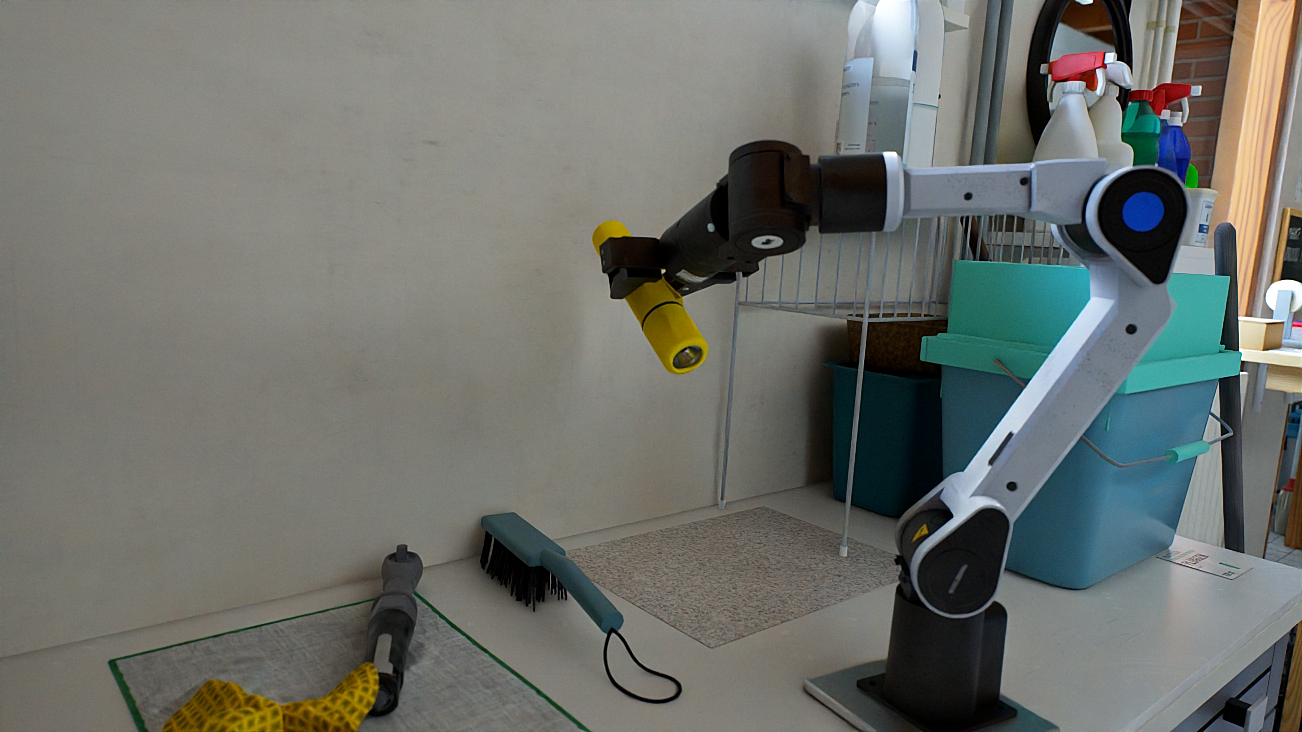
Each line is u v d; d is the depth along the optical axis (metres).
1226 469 1.203
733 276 0.798
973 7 1.439
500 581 0.904
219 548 0.793
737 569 0.975
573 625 0.813
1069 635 0.857
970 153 1.498
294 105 0.778
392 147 0.841
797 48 1.184
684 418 1.149
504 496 0.984
